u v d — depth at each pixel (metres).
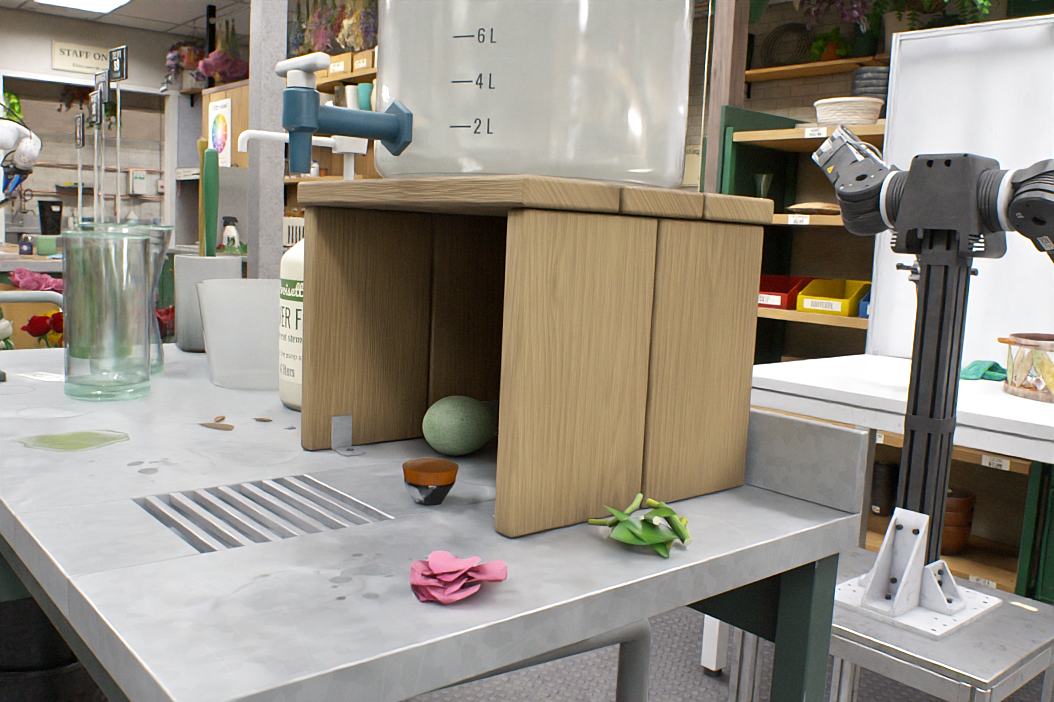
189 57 7.677
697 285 0.771
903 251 1.546
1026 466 2.637
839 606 1.593
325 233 0.886
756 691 1.674
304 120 0.691
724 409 0.816
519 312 0.654
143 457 0.857
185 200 6.626
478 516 0.729
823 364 2.442
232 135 6.924
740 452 0.839
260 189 1.665
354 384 0.928
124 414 1.039
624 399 0.731
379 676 0.484
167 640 0.486
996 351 2.475
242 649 0.481
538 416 0.675
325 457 0.891
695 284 0.769
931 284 1.539
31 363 1.360
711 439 0.809
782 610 0.798
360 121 0.724
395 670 0.490
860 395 1.981
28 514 0.677
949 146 2.554
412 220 0.947
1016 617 1.570
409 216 0.944
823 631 0.791
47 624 1.298
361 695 0.478
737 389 0.824
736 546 0.684
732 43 3.389
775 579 0.820
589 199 0.673
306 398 0.906
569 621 0.571
